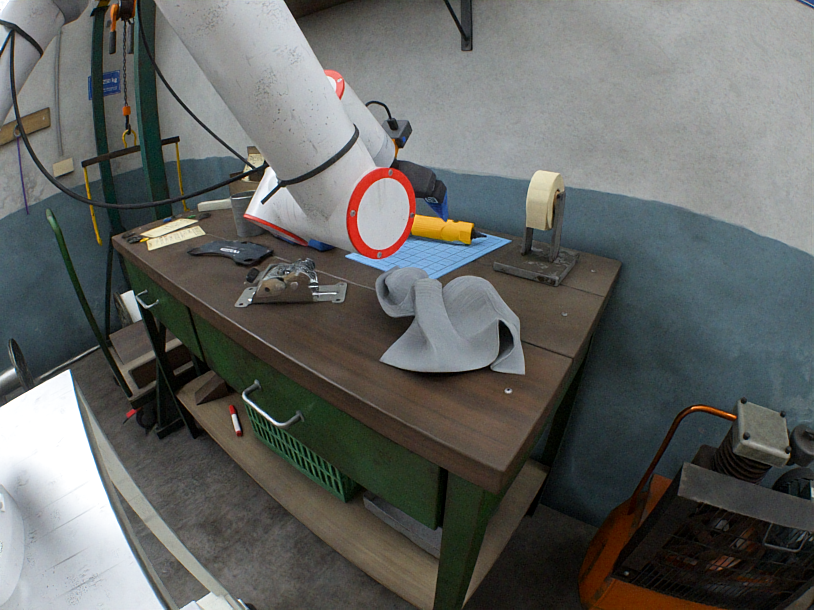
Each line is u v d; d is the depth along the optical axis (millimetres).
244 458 966
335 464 485
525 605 764
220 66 203
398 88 820
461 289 454
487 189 796
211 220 969
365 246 319
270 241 776
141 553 203
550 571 845
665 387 700
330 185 288
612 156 610
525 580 831
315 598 796
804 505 279
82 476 225
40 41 155
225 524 976
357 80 877
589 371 807
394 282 502
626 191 620
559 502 1009
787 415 514
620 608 518
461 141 786
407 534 759
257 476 915
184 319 674
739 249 516
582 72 575
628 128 570
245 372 555
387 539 769
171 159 1746
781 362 508
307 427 489
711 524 415
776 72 337
